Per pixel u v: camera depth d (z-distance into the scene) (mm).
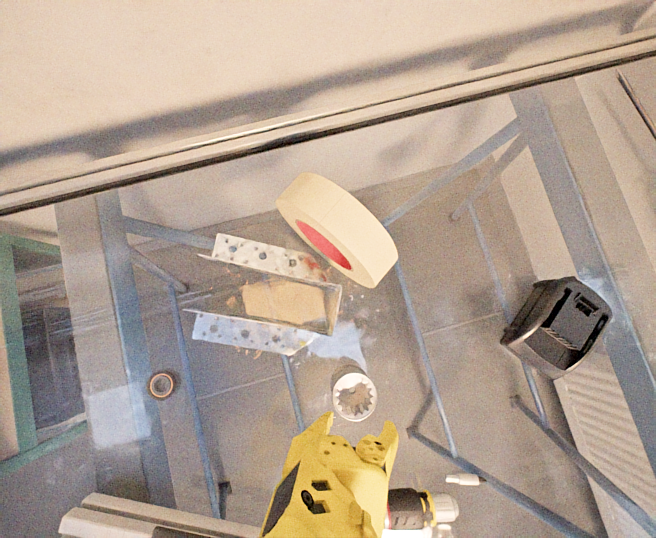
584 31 581
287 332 352
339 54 477
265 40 419
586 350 321
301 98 553
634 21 592
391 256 264
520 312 356
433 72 580
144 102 467
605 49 408
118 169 366
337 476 170
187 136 571
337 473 170
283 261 364
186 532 286
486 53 568
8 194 359
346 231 233
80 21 336
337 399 298
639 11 567
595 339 320
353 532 139
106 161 367
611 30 600
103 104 451
